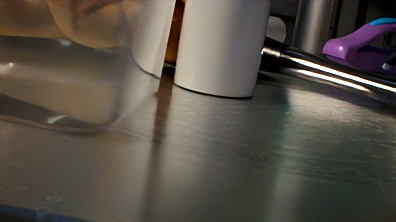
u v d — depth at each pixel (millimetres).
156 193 258
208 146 338
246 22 466
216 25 464
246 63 475
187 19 478
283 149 357
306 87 587
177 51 519
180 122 380
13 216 220
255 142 362
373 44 1390
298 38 1428
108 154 297
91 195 244
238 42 467
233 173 300
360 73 555
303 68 587
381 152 387
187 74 478
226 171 301
